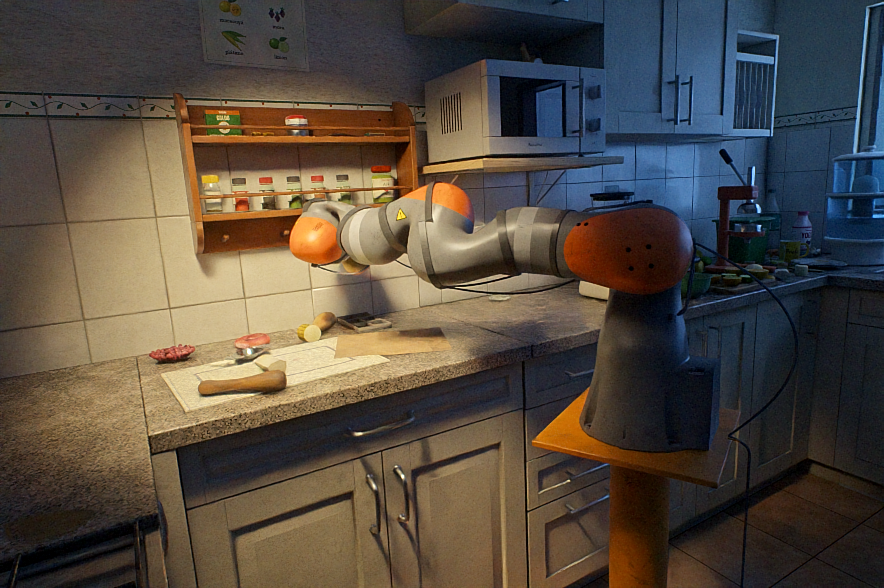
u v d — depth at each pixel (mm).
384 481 1297
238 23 1527
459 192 1179
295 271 1704
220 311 1608
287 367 1321
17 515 746
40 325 1393
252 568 1164
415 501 1358
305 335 1515
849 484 2283
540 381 1514
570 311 1761
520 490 1522
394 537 1331
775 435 2202
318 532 1228
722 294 1896
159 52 1445
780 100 2792
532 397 1497
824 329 2223
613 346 1046
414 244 1156
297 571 1215
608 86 1818
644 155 2408
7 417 1103
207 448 1079
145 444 946
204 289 1578
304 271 1718
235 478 1115
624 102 1875
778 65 2777
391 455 1295
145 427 1020
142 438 971
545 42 1970
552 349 1458
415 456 1330
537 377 1507
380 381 1210
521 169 1867
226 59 1523
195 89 1499
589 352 1585
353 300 1816
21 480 843
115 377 1324
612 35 1796
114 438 977
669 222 950
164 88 1462
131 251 1472
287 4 1585
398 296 1898
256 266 1643
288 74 1616
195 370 1334
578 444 1052
